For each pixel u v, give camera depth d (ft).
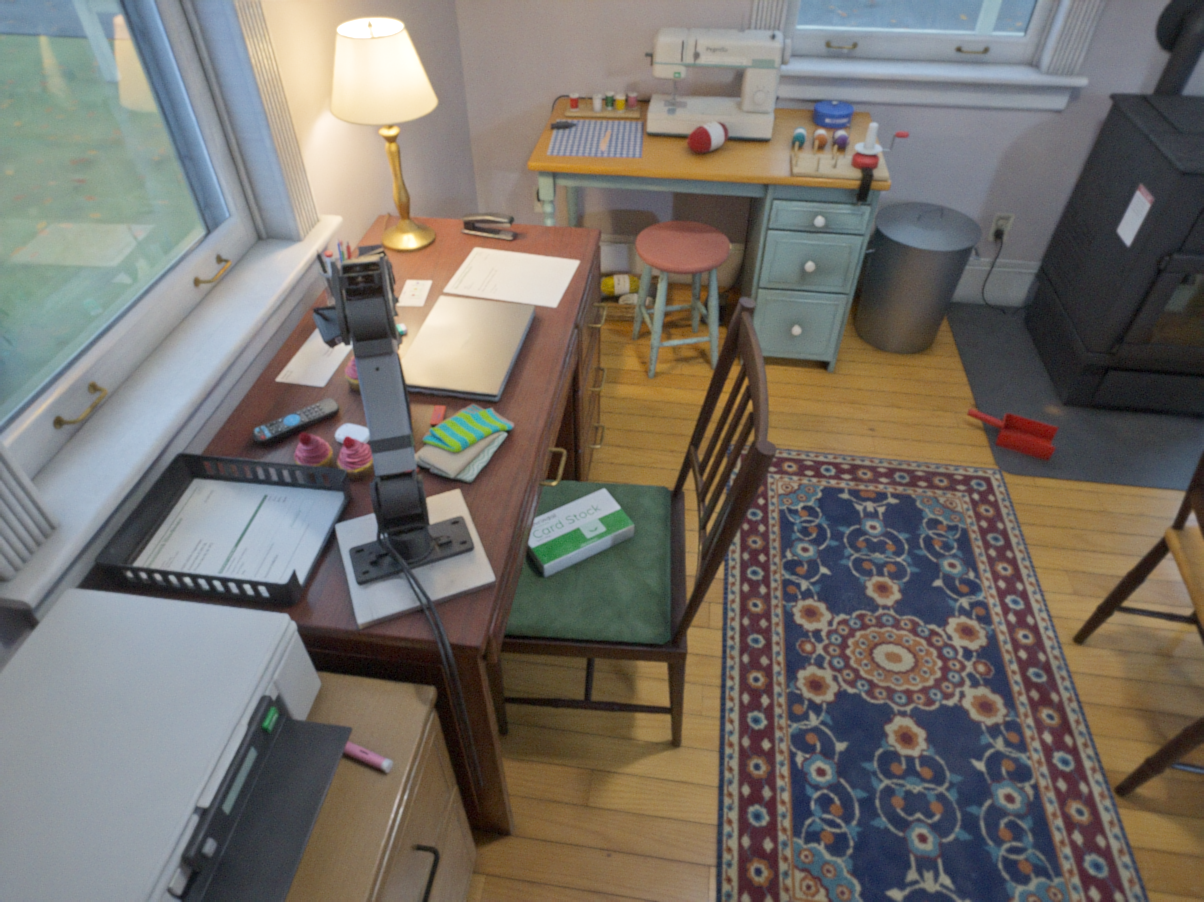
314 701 3.841
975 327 9.944
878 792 5.639
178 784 2.926
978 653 6.475
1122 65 8.309
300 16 5.580
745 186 7.981
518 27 8.892
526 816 5.540
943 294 8.980
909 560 7.191
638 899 5.150
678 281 10.760
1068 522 7.553
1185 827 5.484
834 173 7.559
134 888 2.668
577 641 4.996
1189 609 6.816
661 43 7.797
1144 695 6.218
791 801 5.593
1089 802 5.588
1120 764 5.810
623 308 9.935
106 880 2.687
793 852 5.342
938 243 8.548
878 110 8.948
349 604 3.905
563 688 6.269
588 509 5.524
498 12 8.816
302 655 3.631
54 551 3.623
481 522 4.302
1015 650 6.495
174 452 4.554
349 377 5.075
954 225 8.752
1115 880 5.216
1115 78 8.400
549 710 6.131
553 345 5.522
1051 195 9.323
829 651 6.490
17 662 3.309
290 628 3.510
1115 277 7.786
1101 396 8.563
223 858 3.124
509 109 9.539
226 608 3.507
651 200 10.075
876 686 6.255
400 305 5.902
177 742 3.046
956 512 7.625
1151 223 7.266
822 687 6.249
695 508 7.698
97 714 3.134
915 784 5.681
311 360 5.387
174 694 3.196
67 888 2.670
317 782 3.344
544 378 5.245
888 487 7.875
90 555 3.973
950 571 7.097
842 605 6.827
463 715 4.018
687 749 5.896
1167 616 6.144
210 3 4.727
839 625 6.676
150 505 4.232
